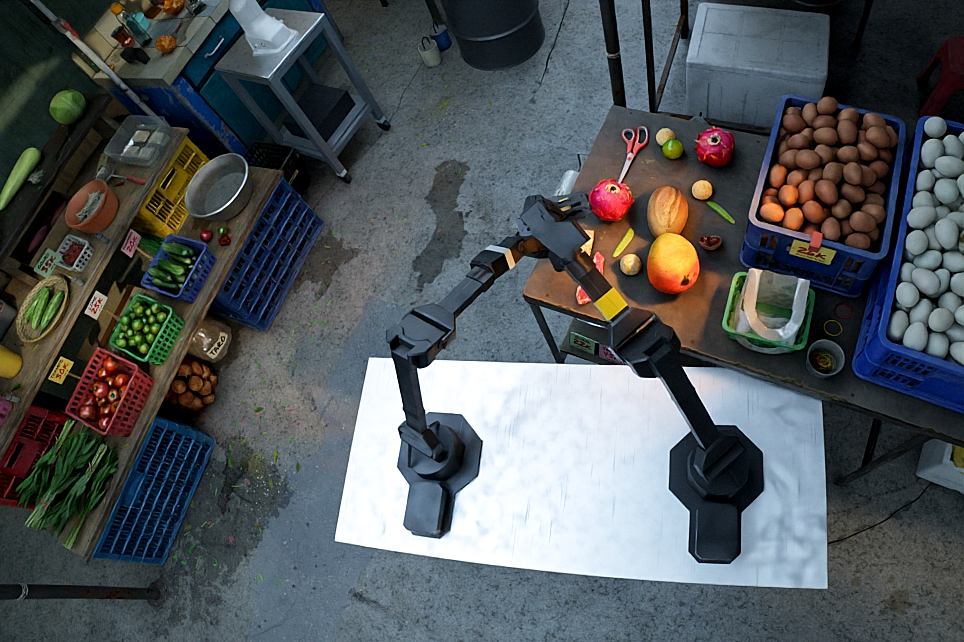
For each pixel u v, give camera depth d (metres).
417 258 2.556
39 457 2.059
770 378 1.237
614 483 1.271
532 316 2.305
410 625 1.927
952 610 1.524
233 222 2.377
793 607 1.654
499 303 2.365
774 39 2.171
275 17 2.383
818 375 1.176
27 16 2.681
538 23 2.836
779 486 1.176
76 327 2.991
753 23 2.233
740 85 2.232
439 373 1.489
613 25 1.813
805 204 1.142
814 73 2.053
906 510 1.674
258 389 2.489
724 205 1.425
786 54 2.126
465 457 1.372
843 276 1.216
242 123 2.884
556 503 1.285
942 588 1.555
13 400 1.932
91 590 1.882
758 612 1.676
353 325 2.498
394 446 1.437
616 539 1.220
